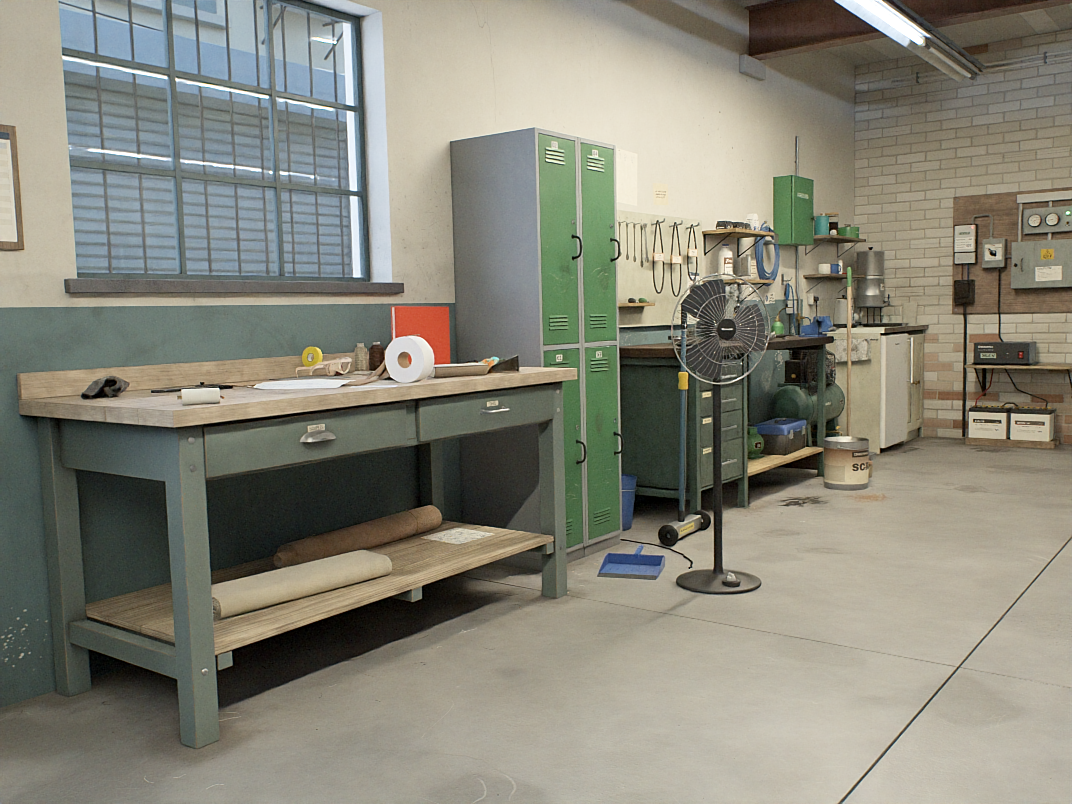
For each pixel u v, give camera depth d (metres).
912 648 3.090
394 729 2.581
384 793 2.236
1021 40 7.316
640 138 5.436
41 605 2.877
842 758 2.352
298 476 3.617
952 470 6.347
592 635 3.291
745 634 3.262
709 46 6.038
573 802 2.174
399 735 2.544
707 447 4.961
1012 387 7.562
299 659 3.130
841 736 2.472
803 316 7.212
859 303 7.921
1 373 2.763
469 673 2.971
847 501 5.430
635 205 5.417
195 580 2.466
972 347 7.708
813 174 7.434
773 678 2.870
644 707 2.684
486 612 3.574
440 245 4.180
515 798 2.198
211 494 3.323
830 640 3.183
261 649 3.234
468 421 3.265
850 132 8.027
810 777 2.261
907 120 7.846
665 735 2.504
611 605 3.621
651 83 5.508
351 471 3.823
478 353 4.208
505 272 4.083
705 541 4.580
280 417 2.669
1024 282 7.315
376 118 3.932
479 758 2.400
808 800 2.157
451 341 4.257
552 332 4.073
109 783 2.318
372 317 3.882
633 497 4.855
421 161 4.070
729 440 5.164
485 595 3.790
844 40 6.078
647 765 2.341
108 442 2.652
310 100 3.755
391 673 2.987
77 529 2.857
